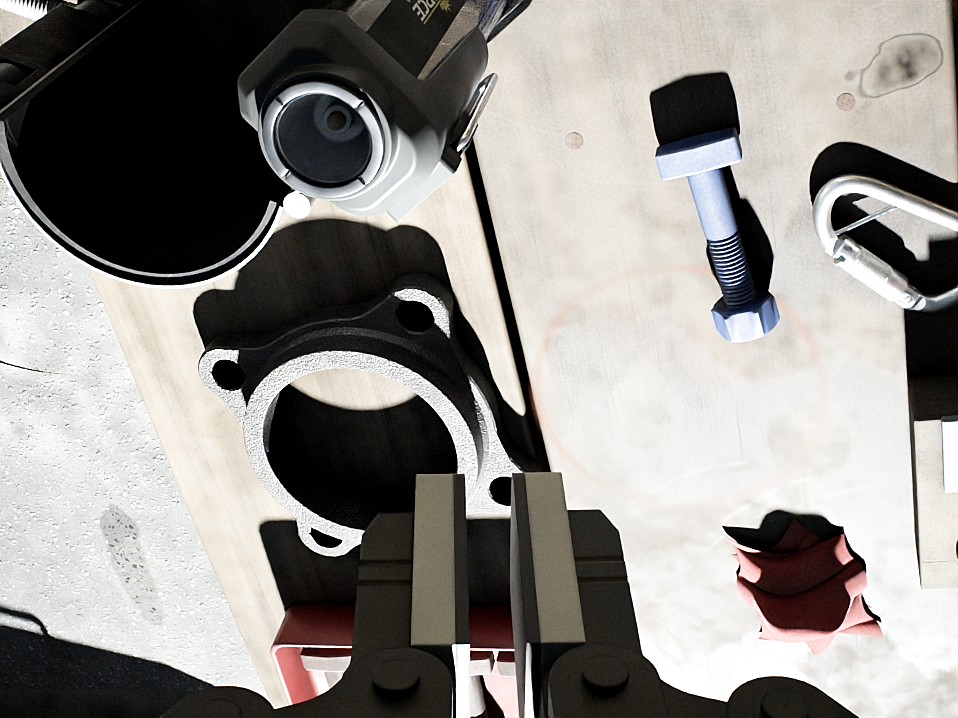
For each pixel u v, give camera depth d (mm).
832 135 682
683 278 745
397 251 770
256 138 704
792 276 731
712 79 678
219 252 583
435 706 135
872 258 703
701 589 868
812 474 801
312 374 831
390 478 866
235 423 866
